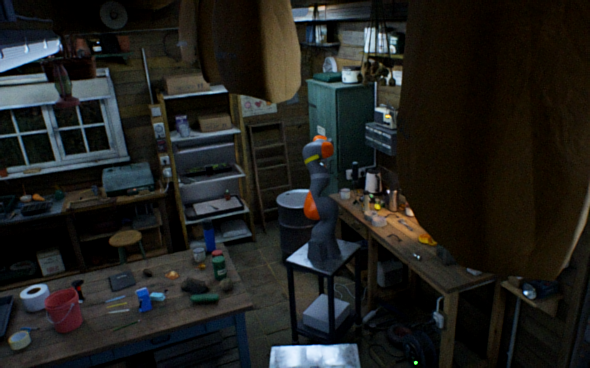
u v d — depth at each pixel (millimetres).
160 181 4722
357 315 3430
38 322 2629
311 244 3029
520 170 171
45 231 4650
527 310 2699
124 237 4174
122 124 4576
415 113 220
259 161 5161
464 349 3301
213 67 752
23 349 2410
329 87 3840
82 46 4083
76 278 3073
